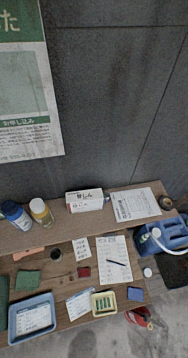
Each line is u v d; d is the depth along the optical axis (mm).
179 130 563
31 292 955
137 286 989
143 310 1234
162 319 1495
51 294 925
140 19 296
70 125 447
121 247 1115
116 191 777
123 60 345
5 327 838
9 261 1046
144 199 752
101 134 498
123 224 683
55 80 343
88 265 1047
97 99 403
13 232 649
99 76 360
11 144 449
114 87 384
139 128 513
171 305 1558
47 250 1092
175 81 410
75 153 541
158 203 743
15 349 1353
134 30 307
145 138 557
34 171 568
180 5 292
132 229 1476
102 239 1142
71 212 693
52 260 1058
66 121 434
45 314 895
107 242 1131
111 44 317
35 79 333
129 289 964
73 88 369
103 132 494
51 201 735
